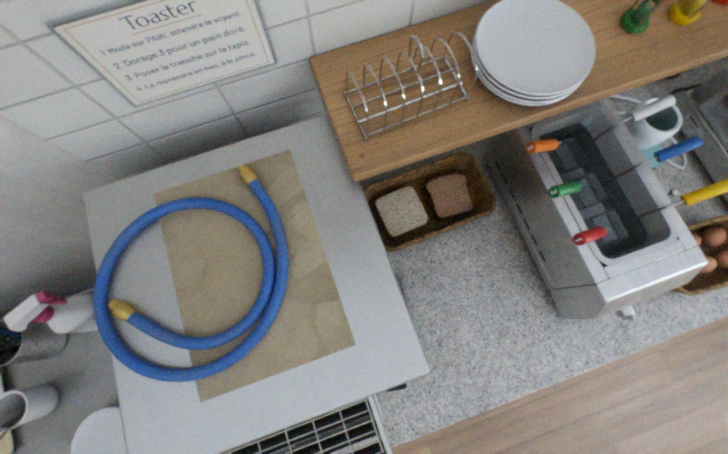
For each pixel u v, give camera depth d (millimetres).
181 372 454
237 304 489
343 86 518
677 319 846
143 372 455
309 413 454
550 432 1592
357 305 486
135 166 642
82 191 670
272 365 468
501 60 488
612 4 546
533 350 834
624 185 767
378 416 515
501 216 915
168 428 452
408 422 801
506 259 888
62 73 421
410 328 478
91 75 437
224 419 454
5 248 770
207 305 489
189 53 450
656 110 693
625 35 532
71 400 879
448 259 890
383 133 499
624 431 1588
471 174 906
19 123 467
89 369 896
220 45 455
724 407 1606
